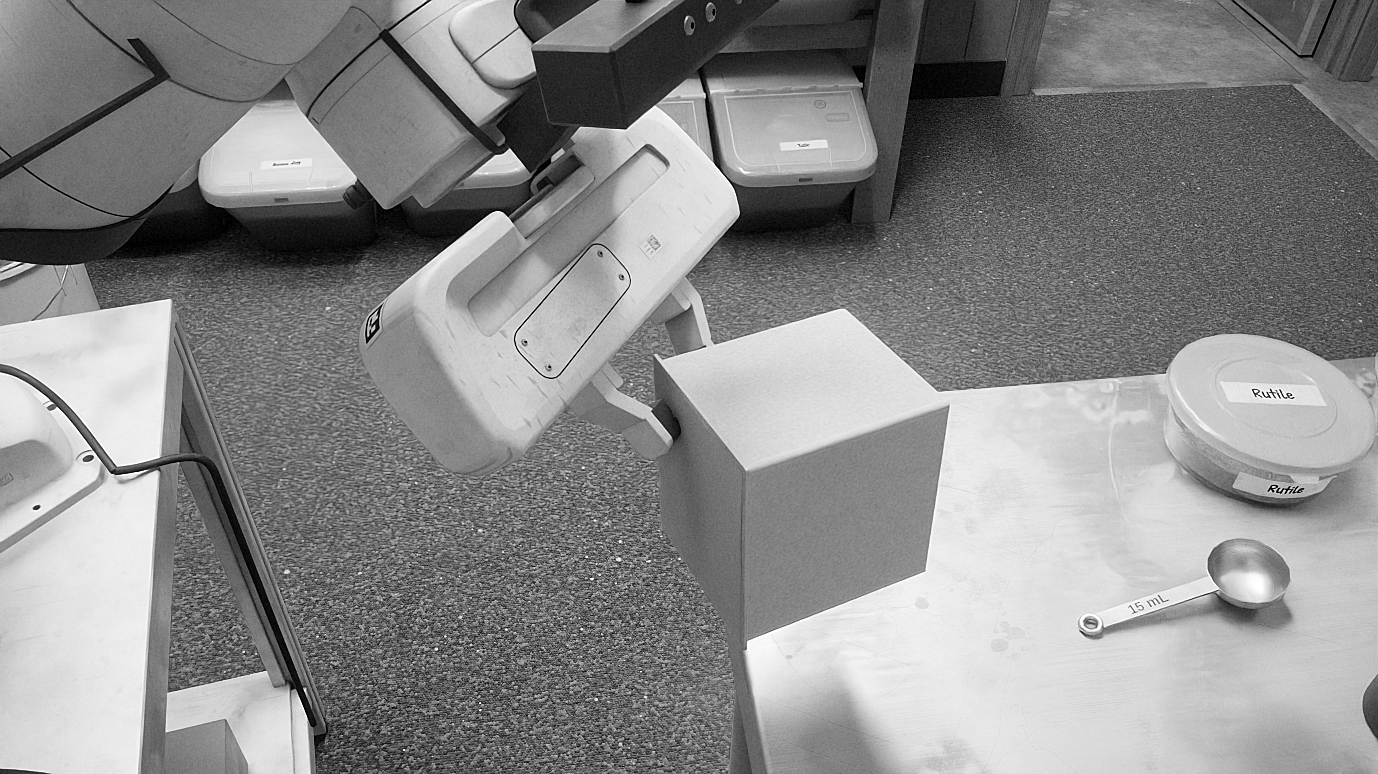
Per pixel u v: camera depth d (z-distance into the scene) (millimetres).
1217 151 2740
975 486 666
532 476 1889
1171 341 2185
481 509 1833
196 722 1368
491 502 1844
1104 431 702
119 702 729
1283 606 603
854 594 487
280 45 342
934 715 550
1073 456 686
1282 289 2319
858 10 2141
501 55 413
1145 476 674
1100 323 2224
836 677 566
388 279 2294
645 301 464
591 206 465
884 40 2183
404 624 1661
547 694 1577
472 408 390
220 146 2189
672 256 483
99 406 938
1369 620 596
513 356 411
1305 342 2190
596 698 1573
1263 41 3217
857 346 480
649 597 1706
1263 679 568
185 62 330
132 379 964
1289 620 596
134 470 873
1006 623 592
